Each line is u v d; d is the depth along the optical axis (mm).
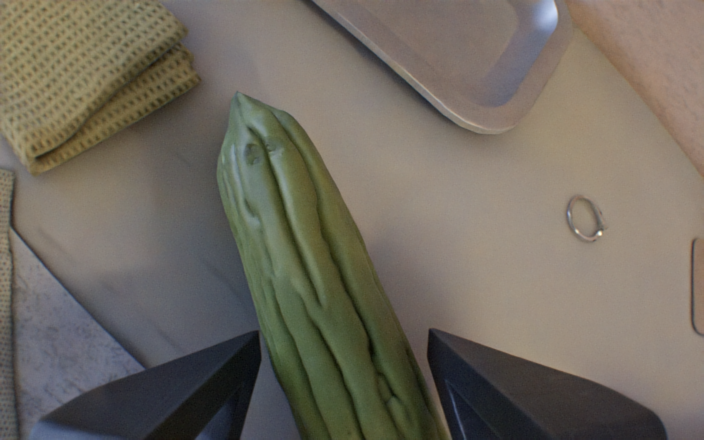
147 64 147
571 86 228
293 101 174
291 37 181
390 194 178
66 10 141
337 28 189
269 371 147
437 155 189
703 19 199
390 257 171
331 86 181
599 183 217
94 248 139
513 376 96
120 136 150
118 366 129
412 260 174
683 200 239
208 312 146
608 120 231
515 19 222
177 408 81
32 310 124
